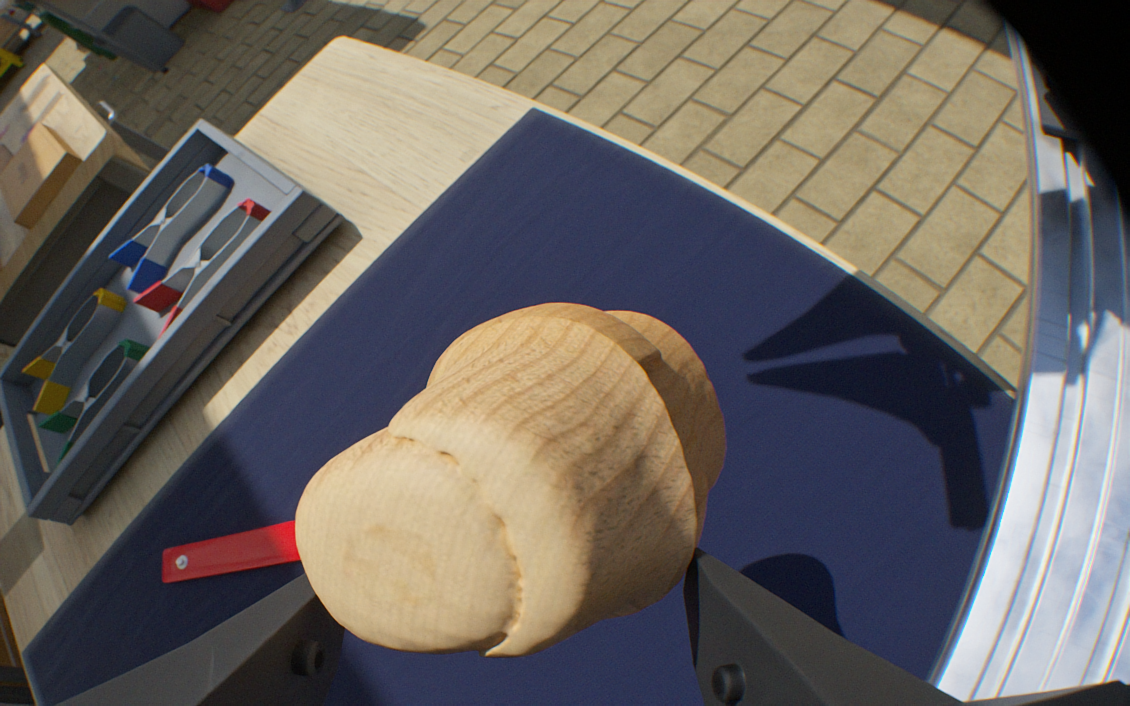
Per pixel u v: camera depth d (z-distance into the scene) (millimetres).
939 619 200
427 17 1586
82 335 572
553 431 87
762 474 262
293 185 424
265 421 453
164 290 516
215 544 446
